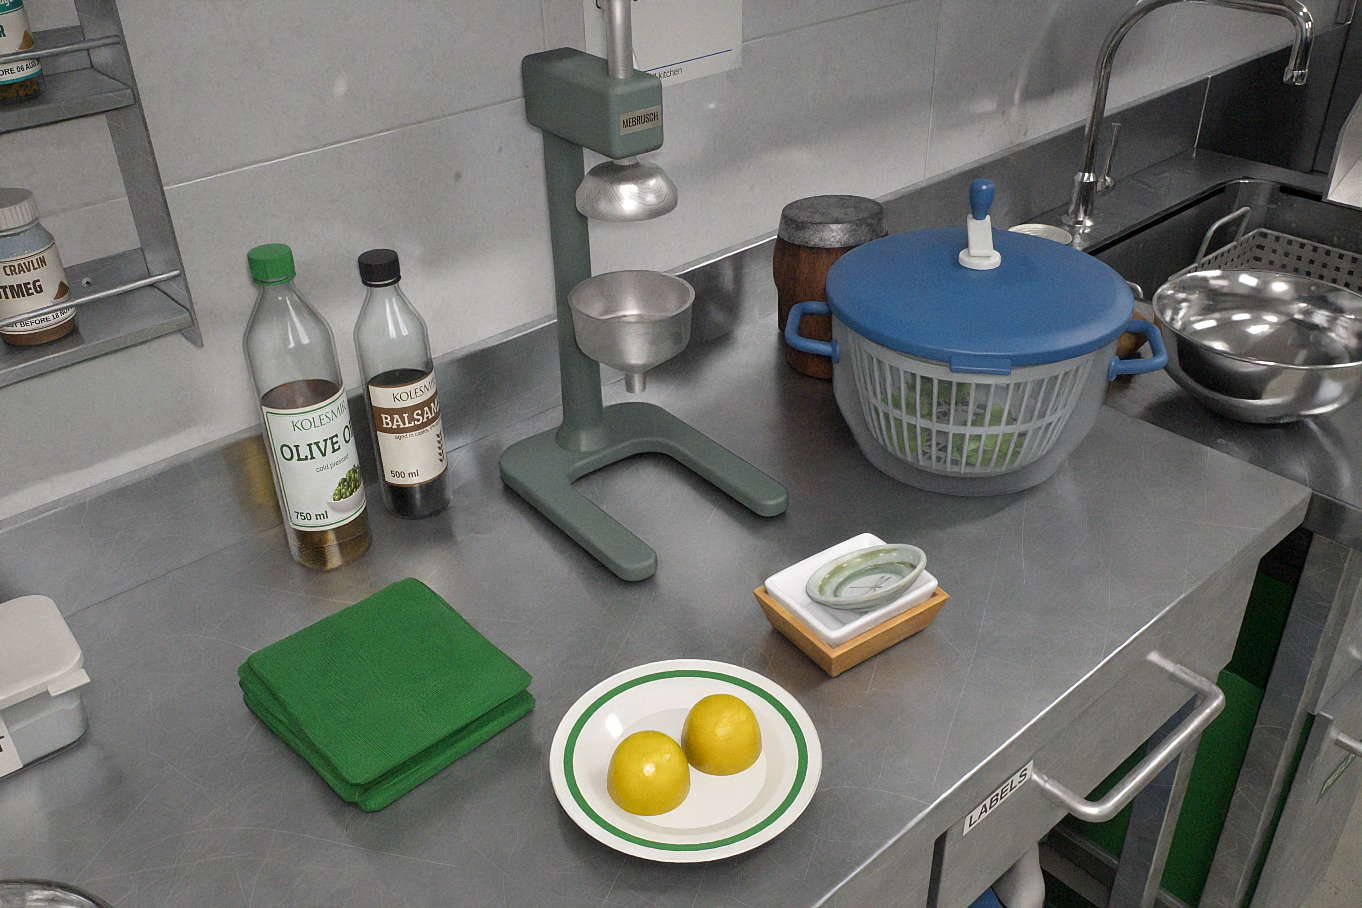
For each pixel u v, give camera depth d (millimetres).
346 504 1041
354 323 1122
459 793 845
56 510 978
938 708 906
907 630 958
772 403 1300
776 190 1439
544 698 924
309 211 1049
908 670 941
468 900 769
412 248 1133
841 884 775
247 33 955
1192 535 1083
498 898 770
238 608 1024
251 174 1001
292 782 857
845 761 863
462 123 1117
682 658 959
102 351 891
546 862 793
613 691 904
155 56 916
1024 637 971
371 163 1071
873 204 1307
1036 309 1053
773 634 981
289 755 879
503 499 1155
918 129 1577
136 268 961
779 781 830
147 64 914
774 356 1392
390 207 1100
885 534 1094
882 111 1514
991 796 909
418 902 769
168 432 1040
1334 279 1910
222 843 812
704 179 1352
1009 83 1674
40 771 871
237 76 963
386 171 1084
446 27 1069
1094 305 1066
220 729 903
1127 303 1085
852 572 984
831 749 873
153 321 912
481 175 1153
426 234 1137
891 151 1557
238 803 842
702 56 1279
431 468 1106
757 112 1367
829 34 1397
